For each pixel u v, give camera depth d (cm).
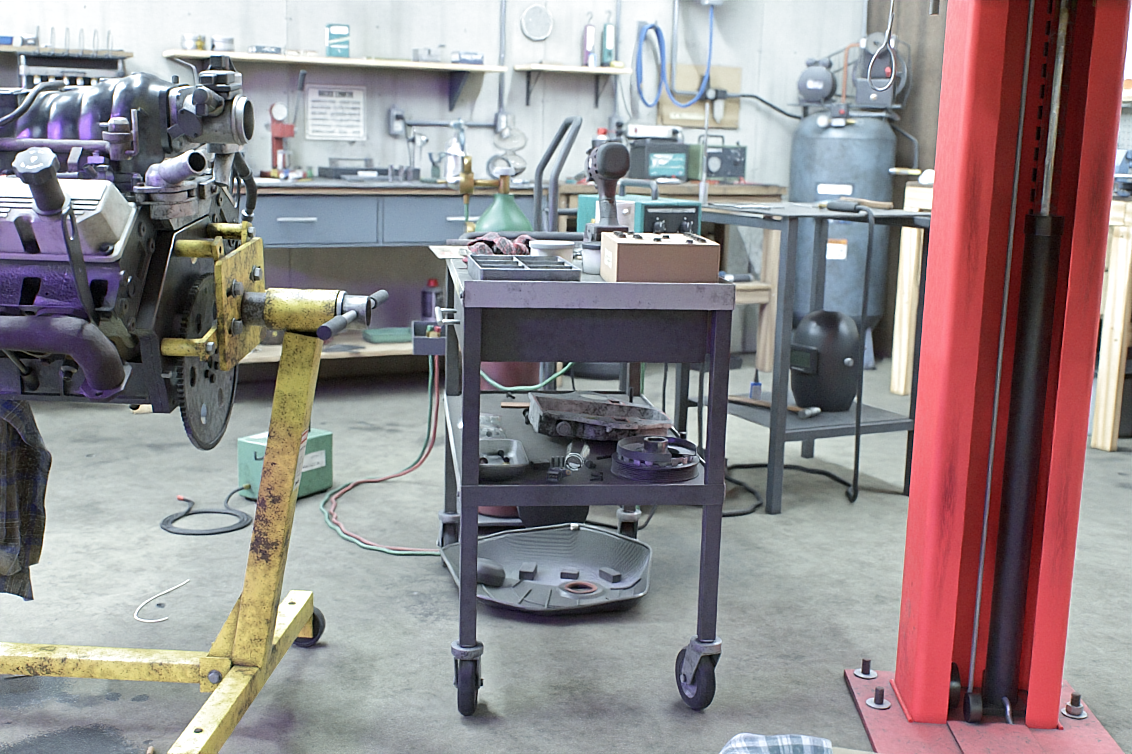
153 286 215.2
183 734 214.0
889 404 568.5
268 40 555.5
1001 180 250.7
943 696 250.8
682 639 295.1
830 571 344.7
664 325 244.3
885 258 650.8
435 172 537.9
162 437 472.7
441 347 362.7
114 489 403.8
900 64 670.8
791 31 672.9
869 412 423.9
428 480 424.0
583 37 620.9
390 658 280.0
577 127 357.5
